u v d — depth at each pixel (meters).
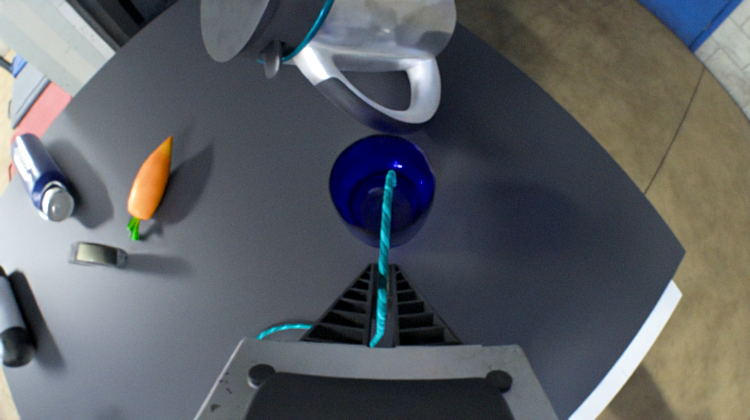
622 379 0.281
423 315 0.116
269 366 0.063
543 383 0.288
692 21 1.298
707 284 1.078
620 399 0.998
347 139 0.371
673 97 1.356
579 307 0.306
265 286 0.332
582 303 0.307
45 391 0.299
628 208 0.330
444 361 0.069
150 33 0.463
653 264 0.310
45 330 0.327
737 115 1.310
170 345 0.319
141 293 0.337
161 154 0.344
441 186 0.350
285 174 0.364
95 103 0.430
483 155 0.357
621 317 0.298
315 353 0.071
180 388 0.305
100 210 0.371
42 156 0.349
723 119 1.306
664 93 1.364
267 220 0.351
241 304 0.328
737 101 1.319
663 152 1.271
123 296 0.336
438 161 0.358
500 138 0.362
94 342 0.321
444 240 0.335
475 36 0.405
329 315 0.117
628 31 1.493
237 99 0.398
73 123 0.425
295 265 0.337
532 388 0.058
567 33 1.484
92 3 0.553
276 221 0.351
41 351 0.317
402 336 0.106
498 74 0.386
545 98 0.374
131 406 0.298
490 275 0.323
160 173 0.343
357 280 0.144
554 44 1.462
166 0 1.790
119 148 0.396
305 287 0.330
